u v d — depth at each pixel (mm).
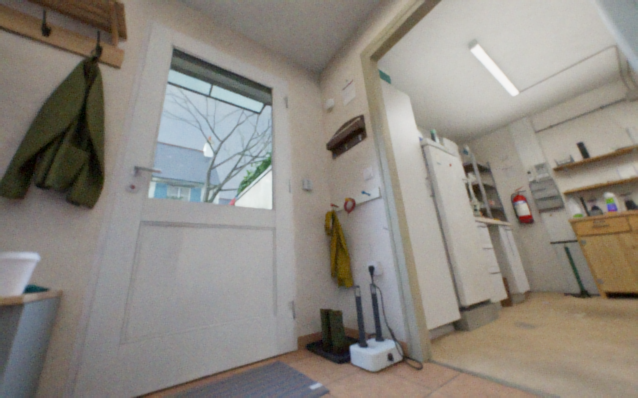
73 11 1224
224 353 1205
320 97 2294
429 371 1055
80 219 1052
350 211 1650
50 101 1020
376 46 1708
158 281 1145
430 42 2121
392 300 1345
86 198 1056
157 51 1466
